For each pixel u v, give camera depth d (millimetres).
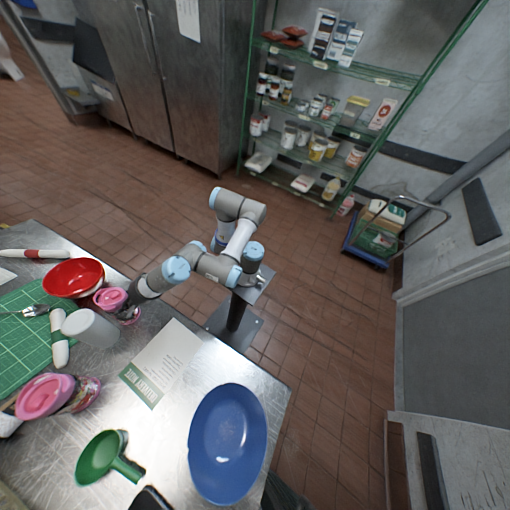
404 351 1672
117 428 526
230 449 524
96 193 2261
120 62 2261
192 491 486
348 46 1654
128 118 2793
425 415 1242
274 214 2513
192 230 2143
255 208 565
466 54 1699
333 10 1844
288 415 1307
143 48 2030
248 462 496
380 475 1234
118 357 611
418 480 1111
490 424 1063
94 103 2811
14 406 494
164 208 2282
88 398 520
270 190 2822
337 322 1747
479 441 975
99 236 1918
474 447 981
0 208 1952
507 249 1318
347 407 1386
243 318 1629
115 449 505
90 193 2244
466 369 1234
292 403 1347
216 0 1539
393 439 1285
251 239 2193
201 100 2048
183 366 618
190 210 2327
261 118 2335
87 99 2774
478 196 1690
